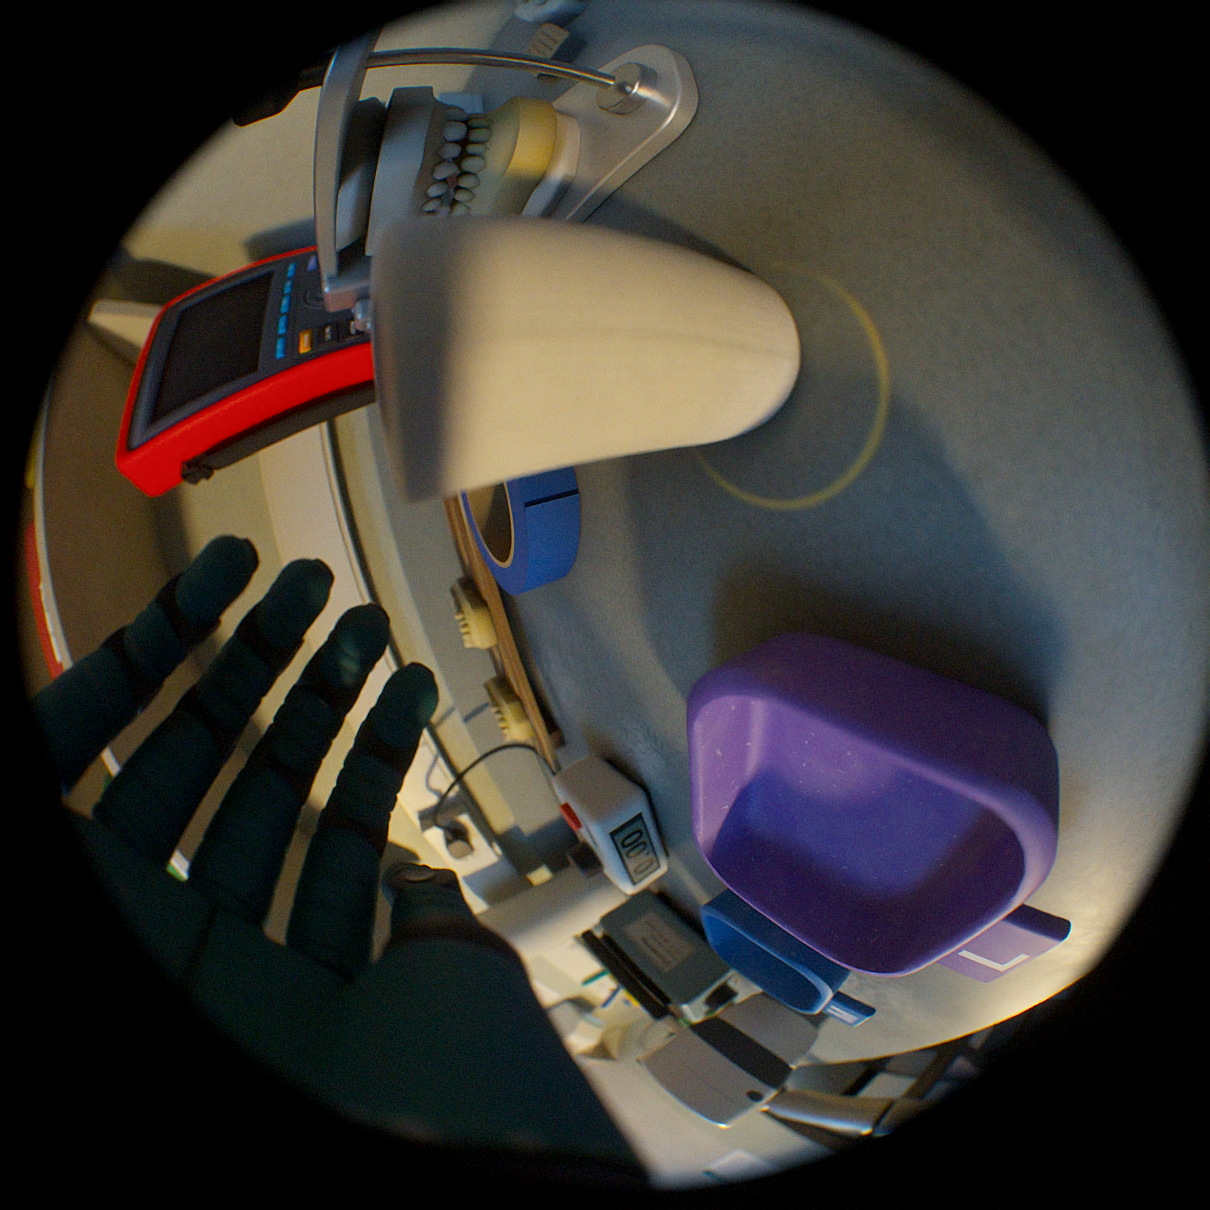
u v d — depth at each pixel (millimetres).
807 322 60
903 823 68
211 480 238
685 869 215
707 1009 198
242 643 52
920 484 55
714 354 51
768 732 102
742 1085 63
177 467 111
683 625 131
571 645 227
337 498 321
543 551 163
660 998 178
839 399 63
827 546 78
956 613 55
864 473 64
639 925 245
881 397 55
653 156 60
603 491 144
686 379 52
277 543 286
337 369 157
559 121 58
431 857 438
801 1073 444
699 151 51
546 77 51
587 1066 687
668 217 71
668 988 179
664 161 60
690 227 68
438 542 400
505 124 51
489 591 278
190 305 85
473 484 50
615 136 57
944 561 55
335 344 150
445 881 56
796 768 97
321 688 67
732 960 145
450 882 57
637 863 202
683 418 59
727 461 93
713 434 71
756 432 82
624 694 190
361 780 64
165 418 87
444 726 444
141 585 153
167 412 89
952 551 53
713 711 91
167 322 73
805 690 62
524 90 68
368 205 56
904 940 56
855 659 68
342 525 328
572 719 284
